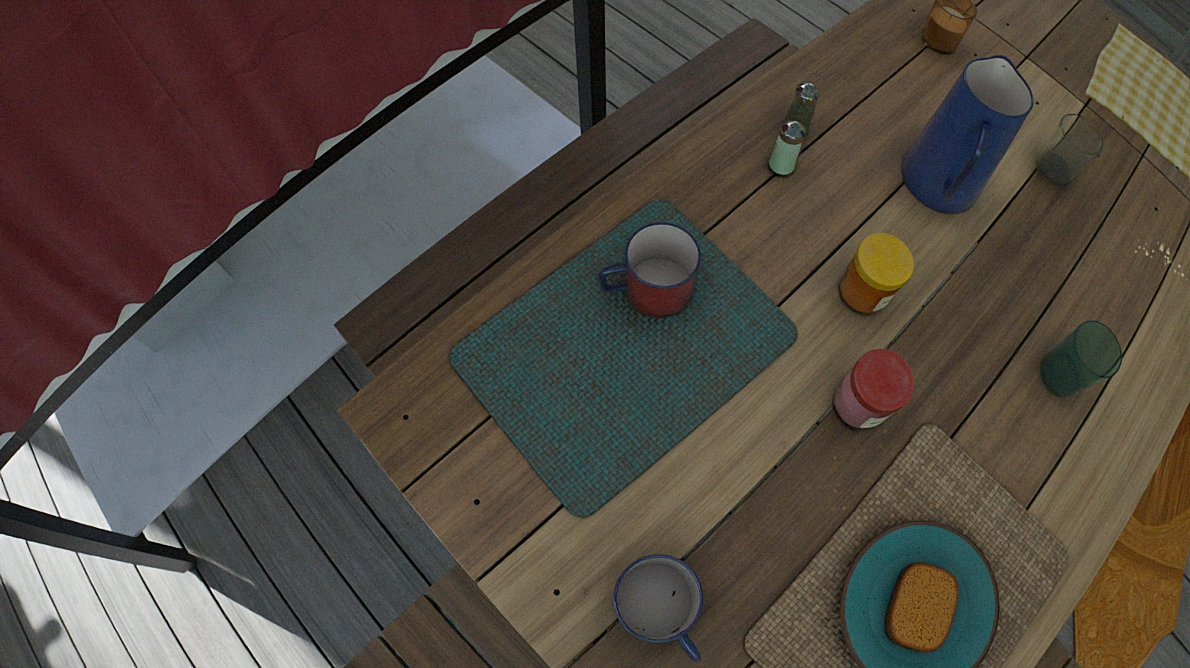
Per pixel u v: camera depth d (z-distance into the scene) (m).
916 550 0.712
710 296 0.842
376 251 1.463
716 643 0.691
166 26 0.581
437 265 1.197
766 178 0.915
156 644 1.345
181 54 0.617
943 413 0.783
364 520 1.469
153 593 1.392
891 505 0.739
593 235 0.882
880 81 0.987
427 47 0.910
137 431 1.308
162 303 0.873
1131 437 0.761
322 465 1.518
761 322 0.828
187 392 1.342
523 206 1.241
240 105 0.738
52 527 0.953
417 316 1.160
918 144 0.864
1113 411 0.776
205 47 0.646
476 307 0.846
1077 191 0.911
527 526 0.743
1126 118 0.973
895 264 0.762
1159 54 1.048
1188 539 1.379
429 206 1.505
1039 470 0.751
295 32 0.723
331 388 1.590
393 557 1.438
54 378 0.765
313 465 1.518
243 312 1.413
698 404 0.790
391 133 1.590
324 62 0.781
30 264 0.627
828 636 0.686
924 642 0.658
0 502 0.847
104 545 1.093
